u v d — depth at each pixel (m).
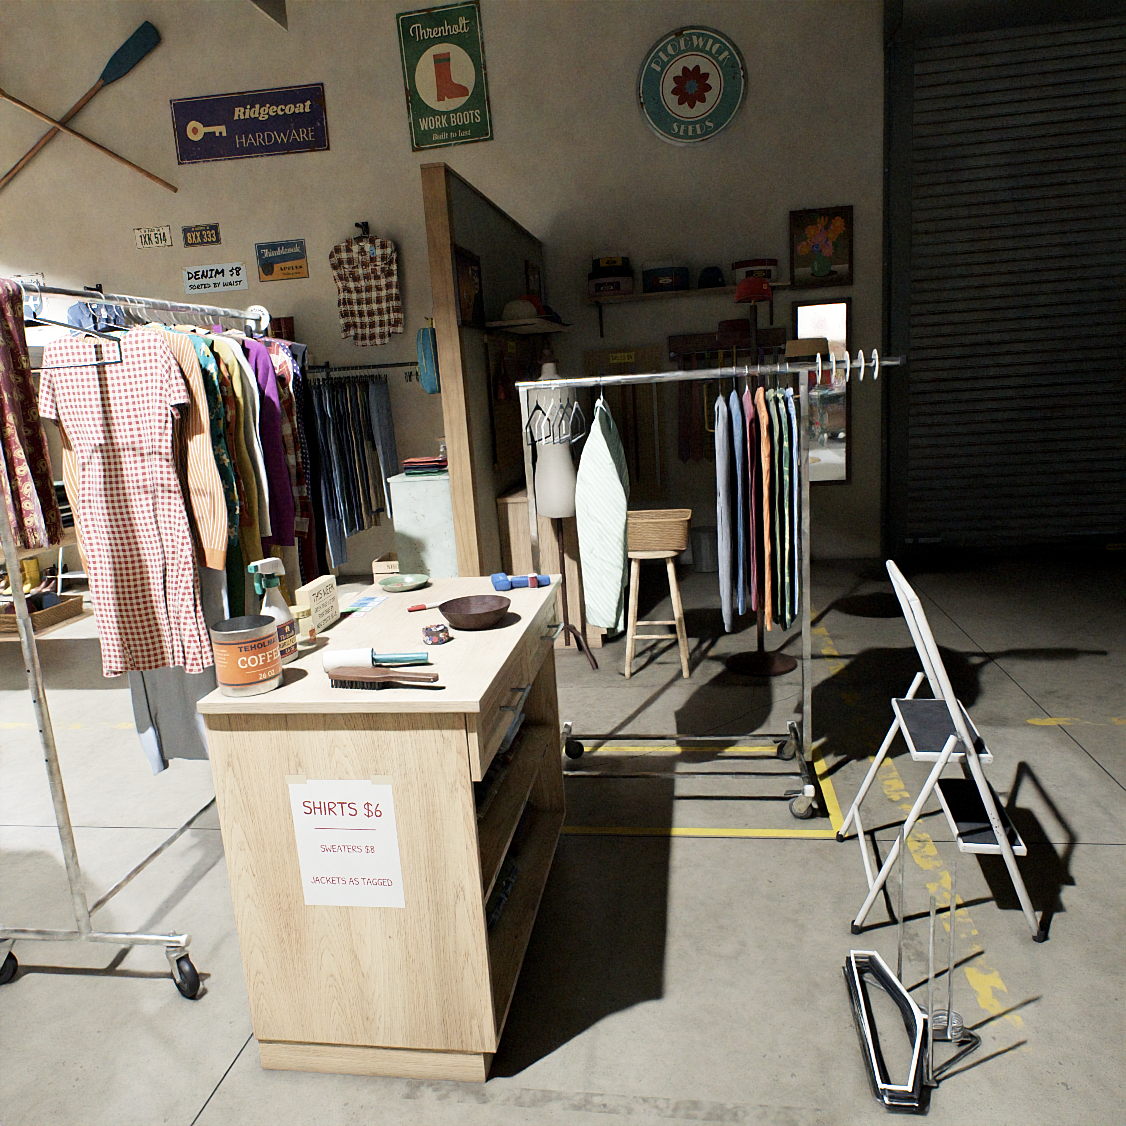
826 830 2.713
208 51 6.296
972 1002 1.957
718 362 6.222
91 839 2.973
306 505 2.941
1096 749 3.130
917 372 5.973
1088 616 4.655
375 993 1.812
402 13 6.040
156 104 6.431
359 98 6.208
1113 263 5.667
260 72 6.272
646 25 5.834
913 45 5.540
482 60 6.026
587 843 2.732
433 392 4.107
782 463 2.604
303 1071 1.889
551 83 5.998
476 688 1.682
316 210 6.420
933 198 5.733
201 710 1.714
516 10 5.934
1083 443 5.912
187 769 3.488
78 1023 2.084
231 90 6.329
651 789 3.057
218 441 2.480
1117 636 4.310
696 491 6.438
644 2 5.807
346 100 6.224
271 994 1.853
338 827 1.741
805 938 2.212
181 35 6.300
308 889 1.782
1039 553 6.058
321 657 1.948
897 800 2.867
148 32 6.293
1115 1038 1.828
